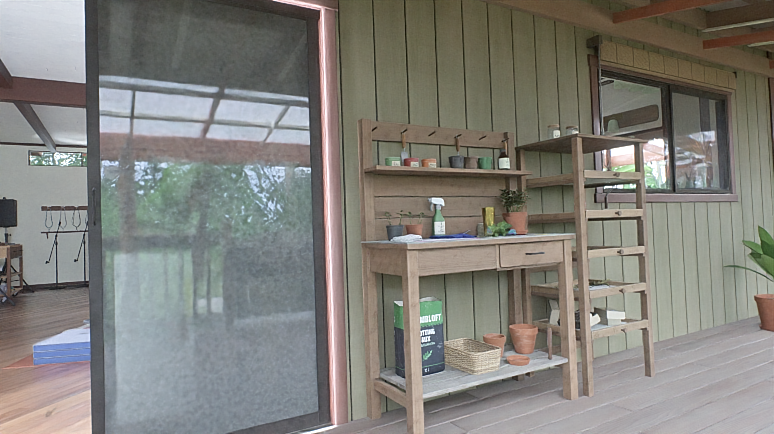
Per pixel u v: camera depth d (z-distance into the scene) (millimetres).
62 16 3885
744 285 4355
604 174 2694
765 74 4661
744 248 4387
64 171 9254
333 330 2319
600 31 3440
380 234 2462
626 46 3504
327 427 2287
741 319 4302
